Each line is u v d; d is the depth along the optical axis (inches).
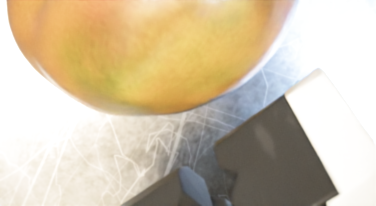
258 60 4.47
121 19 3.81
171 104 4.41
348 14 6.93
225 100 6.97
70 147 6.87
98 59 3.98
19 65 6.61
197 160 7.08
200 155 7.07
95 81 4.11
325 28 6.93
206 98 4.53
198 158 7.08
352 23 6.95
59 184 6.95
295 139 2.07
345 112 1.99
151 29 3.82
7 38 6.53
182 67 4.03
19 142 6.79
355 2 6.90
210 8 3.82
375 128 7.27
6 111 6.69
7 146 6.78
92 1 3.87
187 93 4.30
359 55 7.05
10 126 6.74
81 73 4.14
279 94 7.03
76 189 6.98
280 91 7.02
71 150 6.88
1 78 6.61
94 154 6.92
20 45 4.77
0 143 6.76
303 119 2.10
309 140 2.05
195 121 6.98
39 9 4.40
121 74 3.99
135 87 4.06
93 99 4.39
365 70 7.09
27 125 6.76
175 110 4.59
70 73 4.23
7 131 6.74
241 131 2.28
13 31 4.78
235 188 2.10
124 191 7.06
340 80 7.08
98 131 6.87
